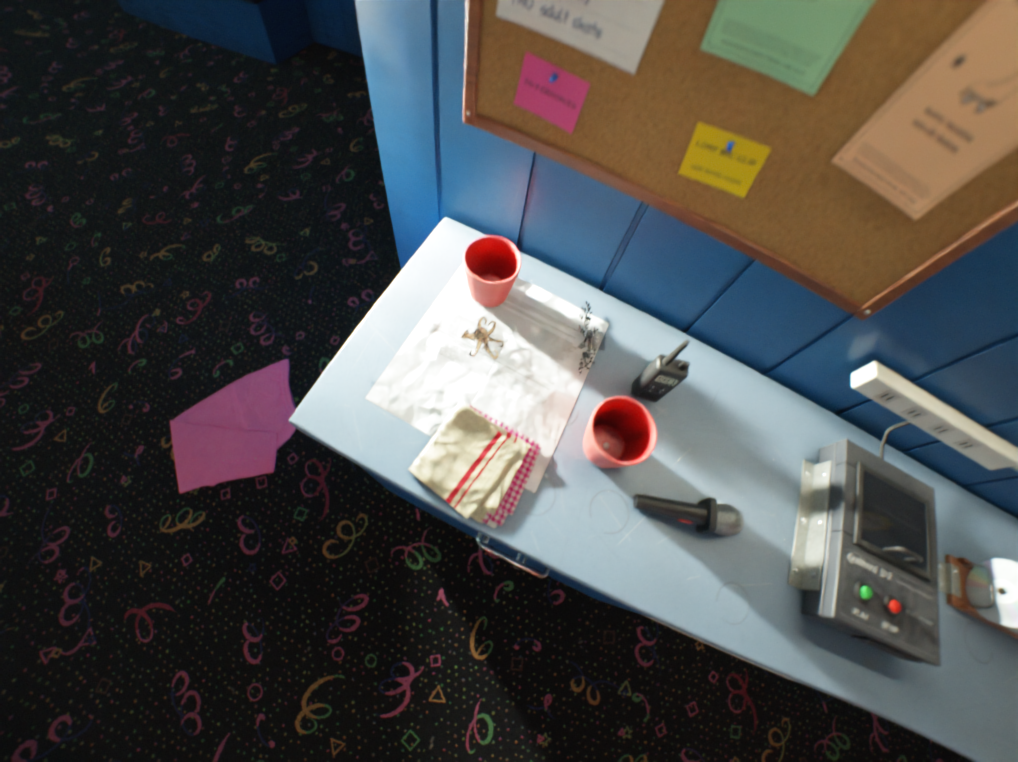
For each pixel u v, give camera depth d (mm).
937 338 543
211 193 1855
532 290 774
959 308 490
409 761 1068
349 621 1211
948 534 695
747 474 681
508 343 715
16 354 1346
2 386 1286
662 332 783
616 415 640
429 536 1368
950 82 308
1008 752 537
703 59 398
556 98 510
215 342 1529
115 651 1032
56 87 2044
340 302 1703
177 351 1483
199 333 1533
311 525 1314
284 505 1325
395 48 570
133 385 1392
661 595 573
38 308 1442
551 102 518
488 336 714
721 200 526
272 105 2219
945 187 374
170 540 1201
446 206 820
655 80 439
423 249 776
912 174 382
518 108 546
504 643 1260
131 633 1061
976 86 302
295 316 1639
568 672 1249
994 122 314
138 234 1684
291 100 2262
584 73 468
